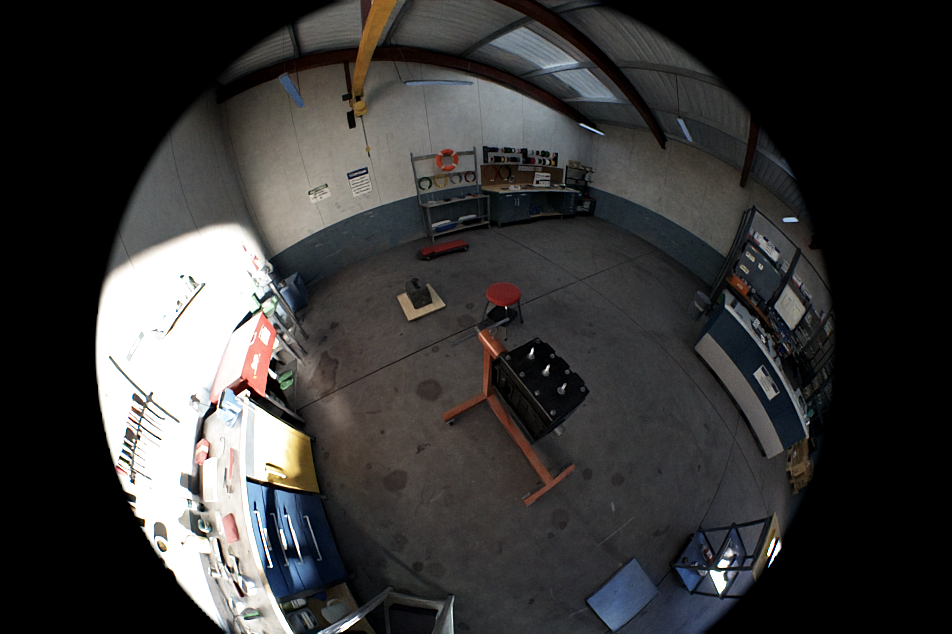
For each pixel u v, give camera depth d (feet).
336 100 4.190
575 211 15.735
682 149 4.979
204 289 3.085
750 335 2.669
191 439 1.578
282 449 3.349
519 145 11.087
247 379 3.305
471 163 11.175
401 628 1.397
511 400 2.889
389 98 5.541
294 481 3.141
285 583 0.956
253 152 3.570
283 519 2.095
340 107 4.699
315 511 3.150
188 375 2.080
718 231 6.418
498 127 9.460
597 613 1.398
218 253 3.773
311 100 3.345
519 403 2.656
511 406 2.919
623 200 13.785
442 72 4.958
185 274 2.033
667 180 8.353
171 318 1.439
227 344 3.970
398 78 4.544
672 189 8.469
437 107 7.104
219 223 3.513
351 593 1.982
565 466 4.053
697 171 5.149
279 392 5.535
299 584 1.175
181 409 1.543
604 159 12.481
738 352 3.353
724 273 5.900
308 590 1.225
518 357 2.600
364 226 11.218
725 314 3.682
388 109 6.139
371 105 5.481
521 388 2.444
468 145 10.013
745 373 3.063
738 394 3.436
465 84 5.224
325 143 6.044
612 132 9.456
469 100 7.220
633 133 7.809
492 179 12.404
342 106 4.707
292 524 2.221
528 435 2.651
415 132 8.056
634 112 5.052
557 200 15.084
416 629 1.422
